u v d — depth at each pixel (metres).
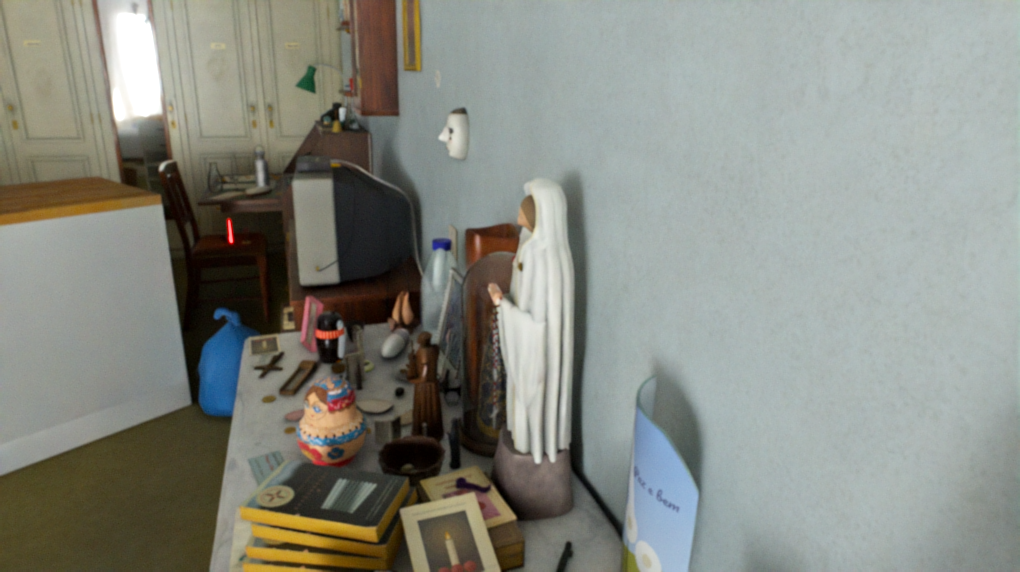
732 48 0.602
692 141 0.674
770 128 0.562
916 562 0.455
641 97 0.764
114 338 2.450
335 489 0.808
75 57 4.204
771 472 0.595
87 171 4.413
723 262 0.640
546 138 1.060
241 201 3.224
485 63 1.351
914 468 0.451
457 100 1.600
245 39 4.503
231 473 0.981
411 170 2.307
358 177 2.023
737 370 0.632
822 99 0.504
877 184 0.462
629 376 0.848
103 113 4.352
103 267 2.367
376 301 1.947
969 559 0.417
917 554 0.454
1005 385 0.387
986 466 0.402
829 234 0.508
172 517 2.060
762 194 0.578
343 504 0.779
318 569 0.769
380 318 1.967
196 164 4.639
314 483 0.819
